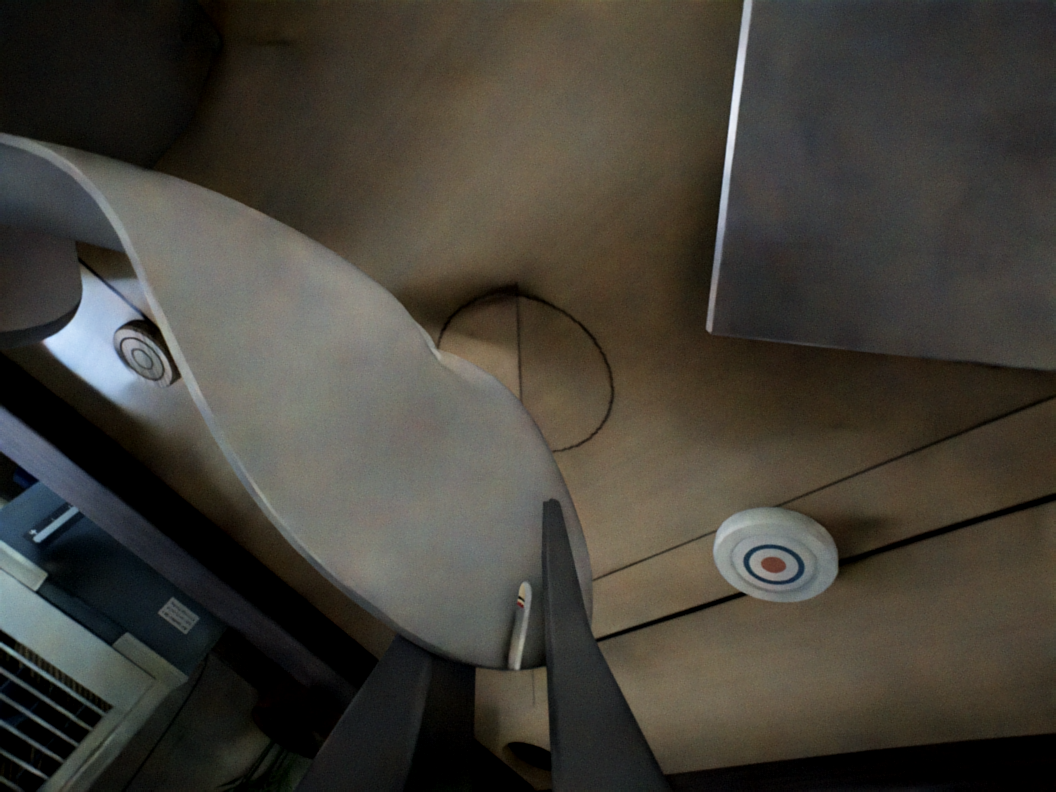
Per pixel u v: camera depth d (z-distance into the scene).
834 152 0.137
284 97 0.191
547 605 0.101
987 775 0.238
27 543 1.357
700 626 0.264
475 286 0.207
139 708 1.432
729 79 0.151
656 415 0.212
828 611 0.236
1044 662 0.217
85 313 0.281
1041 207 0.131
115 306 0.271
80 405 0.324
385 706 0.090
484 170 0.184
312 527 0.084
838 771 0.276
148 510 0.330
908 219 0.140
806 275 0.154
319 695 0.383
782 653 0.257
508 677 0.337
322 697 0.383
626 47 0.154
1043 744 0.233
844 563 0.221
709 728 0.303
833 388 0.186
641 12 0.149
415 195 0.195
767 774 0.298
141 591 1.450
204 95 0.200
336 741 0.086
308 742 1.794
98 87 0.147
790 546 0.214
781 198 0.146
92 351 0.295
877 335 0.156
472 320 0.215
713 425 0.207
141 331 0.263
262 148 0.204
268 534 0.335
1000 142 0.127
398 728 0.087
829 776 0.277
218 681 1.904
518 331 0.211
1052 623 0.207
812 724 0.276
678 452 0.217
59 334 0.296
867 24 0.124
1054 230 0.133
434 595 0.097
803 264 0.153
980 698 0.235
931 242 0.141
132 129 0.157
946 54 0.123
